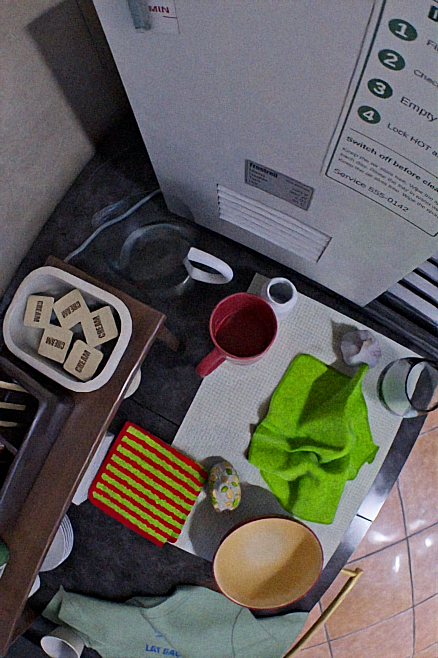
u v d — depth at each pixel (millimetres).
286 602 430
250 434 534
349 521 508
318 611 1339
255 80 216
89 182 577
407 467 1404
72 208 591
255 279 561
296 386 536
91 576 517
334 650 1295
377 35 126
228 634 484
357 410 521
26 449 314
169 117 309
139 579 514
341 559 501
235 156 329
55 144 512
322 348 543
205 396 544
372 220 312
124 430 532
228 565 481
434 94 144
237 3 145
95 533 527
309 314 551
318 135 244
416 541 1353
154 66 239
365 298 486
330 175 284
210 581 509
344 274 454
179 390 549
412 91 153
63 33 348
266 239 482
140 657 489
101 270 579
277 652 477
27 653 432
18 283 586
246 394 541
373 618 1309
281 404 534
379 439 521
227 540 479
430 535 1351
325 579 498
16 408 346
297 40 161
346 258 412
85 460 375
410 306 476
